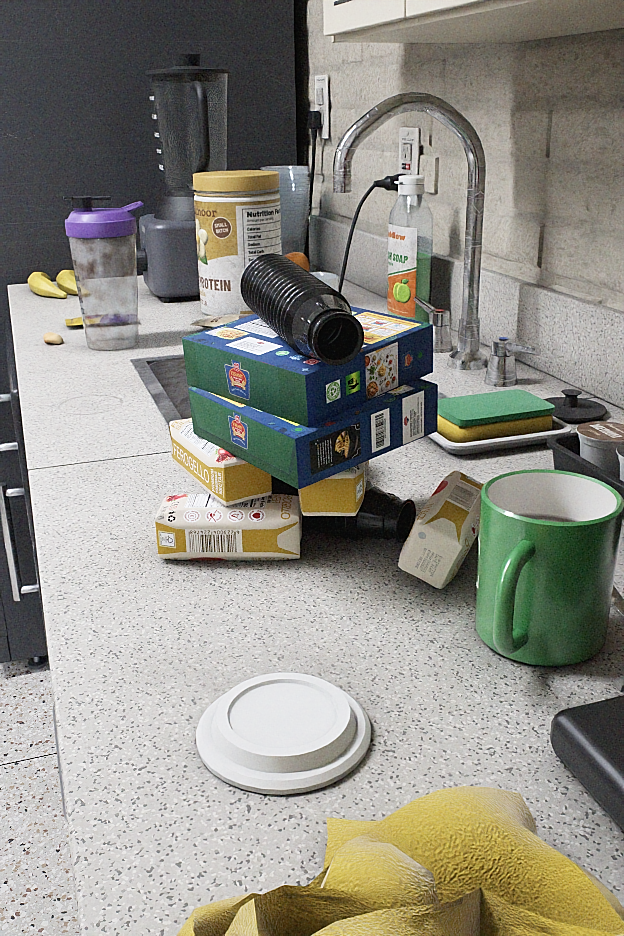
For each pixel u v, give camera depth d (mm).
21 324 1426
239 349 623
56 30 1659
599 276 1018
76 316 1475
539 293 1103
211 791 443
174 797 440
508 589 483
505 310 1185
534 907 348
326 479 618
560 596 513
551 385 1068
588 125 1005
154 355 1232
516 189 1158
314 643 564
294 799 437
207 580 642
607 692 512
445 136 1321
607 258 1000
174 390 1223
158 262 1532
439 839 354
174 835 417
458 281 1299
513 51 1130
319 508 628
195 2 1716
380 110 1001
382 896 293
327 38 1720
